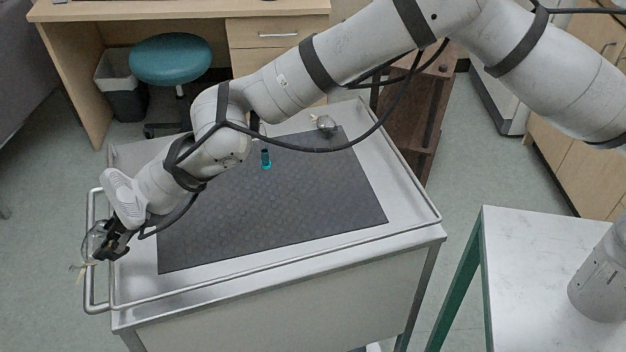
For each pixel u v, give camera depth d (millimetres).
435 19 473
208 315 807
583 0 1821
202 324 821
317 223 882
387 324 1081
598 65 513
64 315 1723
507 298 798
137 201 634
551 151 2092
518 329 759
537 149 2341
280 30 1939
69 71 2079
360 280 892
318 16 1906
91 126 2276
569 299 797
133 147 1036
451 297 1157
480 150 2362
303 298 871
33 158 2314
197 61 1943
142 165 996
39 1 1889
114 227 704
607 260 696
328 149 579
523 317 774
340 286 884
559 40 518
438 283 1819
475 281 1826
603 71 514
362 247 846
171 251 836
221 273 807
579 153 1890
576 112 527
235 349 928
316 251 793
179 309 759
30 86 2063
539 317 774
